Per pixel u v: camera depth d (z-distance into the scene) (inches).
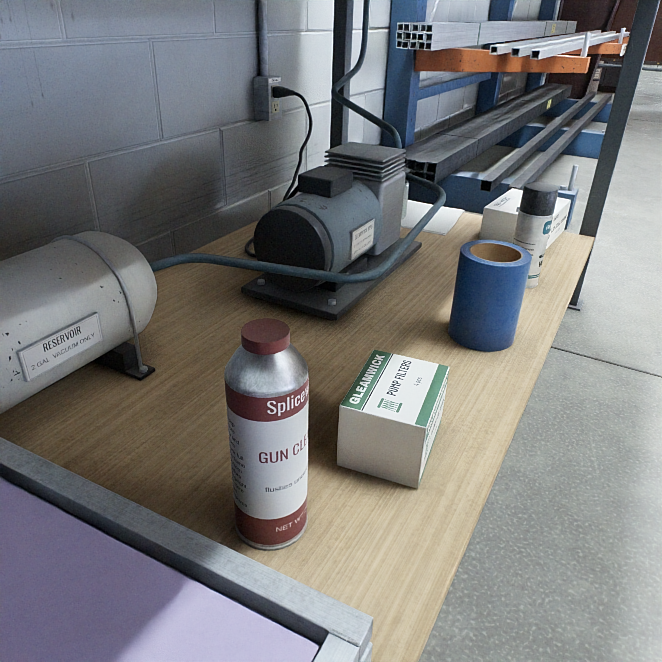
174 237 53.40
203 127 52.88
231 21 52.42
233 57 53.93
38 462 22.11
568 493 36.34
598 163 52.39
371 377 26.95
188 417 29.47
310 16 63.13
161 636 16.28
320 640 17.04
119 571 18.09
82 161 42.61
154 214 50.37
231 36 53.09
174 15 46.36
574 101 162.72
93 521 20.53
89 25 39.95
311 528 23.50
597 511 35.09
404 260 46.81
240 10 53.08
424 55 80.41
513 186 74.81
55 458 26.54
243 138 58.47
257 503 21.26
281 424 19.50
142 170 47.82
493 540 32.93
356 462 26.17
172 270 45.28
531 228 42.21
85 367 33.11
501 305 34.43
